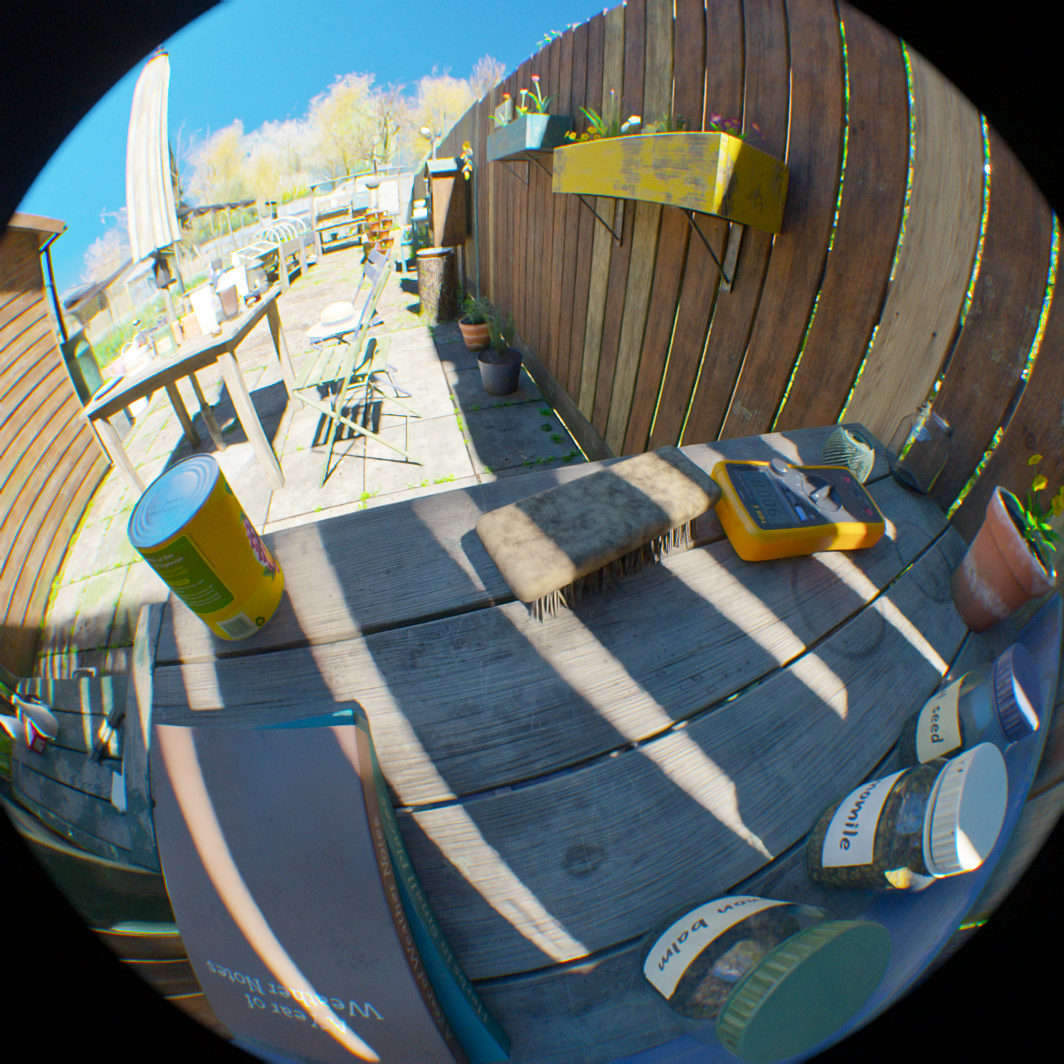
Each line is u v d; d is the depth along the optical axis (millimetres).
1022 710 54
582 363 1446
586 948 101
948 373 271
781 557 250
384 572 252
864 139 192
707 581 253
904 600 233
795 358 553
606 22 406
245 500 1411
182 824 86
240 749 124
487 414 1820
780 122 306
